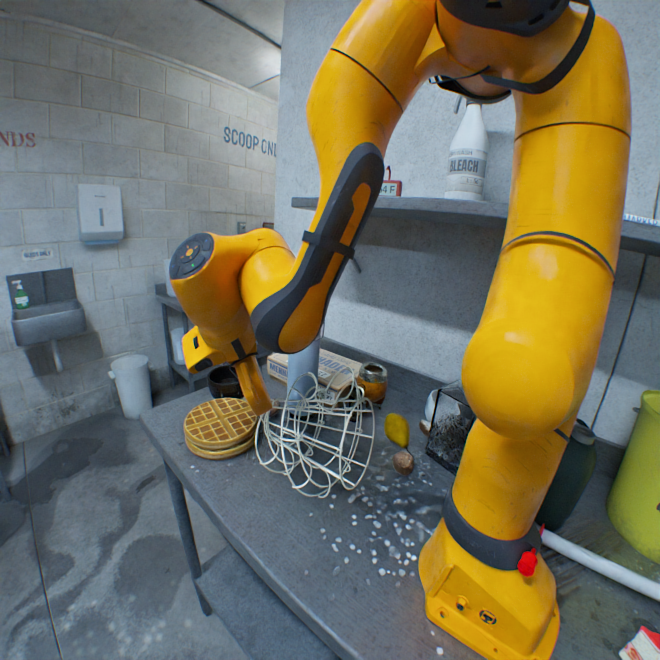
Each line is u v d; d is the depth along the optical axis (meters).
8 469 1.386
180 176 2.161
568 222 0.203
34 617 0.799
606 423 0.582
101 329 1.960
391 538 0.455
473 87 0.282
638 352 0.517
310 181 0.996
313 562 0.409
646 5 0.350
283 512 0.487
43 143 1.371
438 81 0.300
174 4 1.255
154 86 1.792
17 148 1.266
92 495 1.390
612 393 0.565
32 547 1.040
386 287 0.898
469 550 0.317
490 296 0.260
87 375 1.936
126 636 0.853
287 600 0.370
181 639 0.893
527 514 0.284
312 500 0.517
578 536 0.443
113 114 1.646
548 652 0.276
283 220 1.117
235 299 0.390
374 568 0.406
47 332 1.415
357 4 0.733
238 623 0.787
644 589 0.318
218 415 0.665
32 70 1.192
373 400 0.777
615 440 0.572
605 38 0.161
